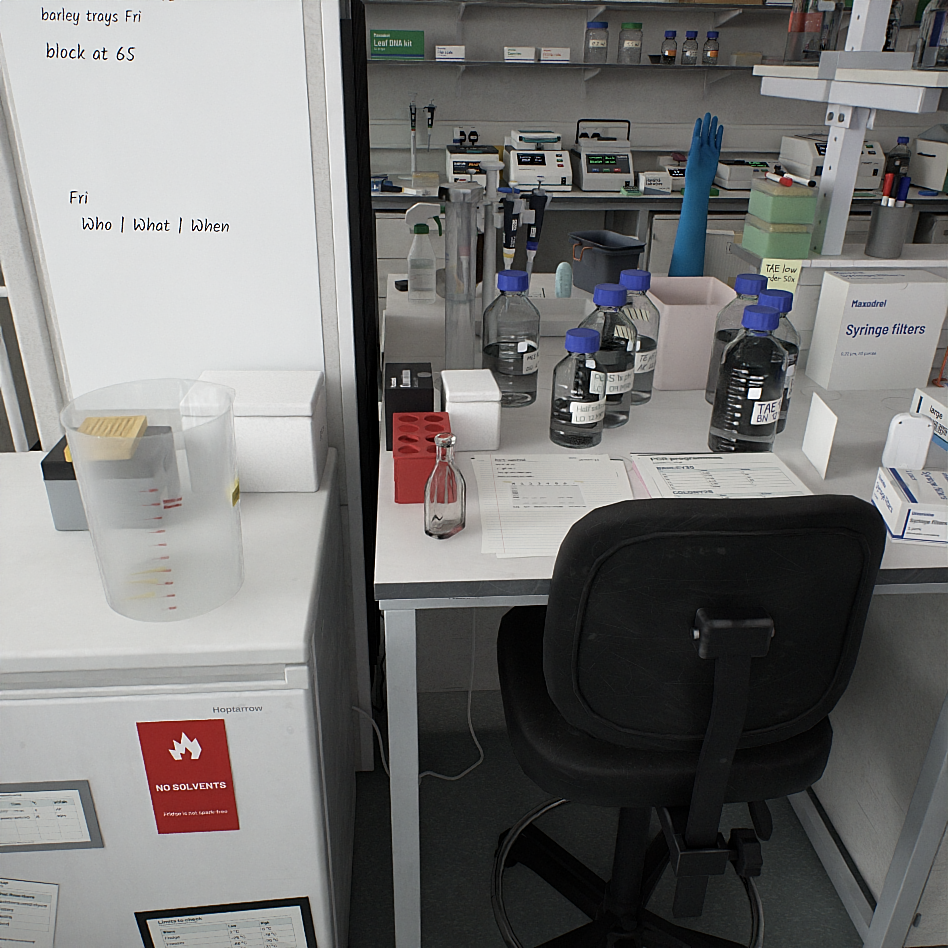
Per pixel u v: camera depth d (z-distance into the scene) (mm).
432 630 1953
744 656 961
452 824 1834
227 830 1146
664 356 1597
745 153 4537
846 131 1580
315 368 1496
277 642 1026
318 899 1219
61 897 1178
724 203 3903
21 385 3191
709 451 1383
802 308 1704
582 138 4078
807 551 931
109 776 1091
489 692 2215
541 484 1262
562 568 972
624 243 2260
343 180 1366
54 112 1290
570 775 1101
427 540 1116
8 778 1079
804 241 1645
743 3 3936
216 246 1393
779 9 3905
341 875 1451
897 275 1618
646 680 1019
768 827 1277
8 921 1189
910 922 1433
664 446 1398
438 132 4319
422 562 1068
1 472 1419
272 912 1221
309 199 1373
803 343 1736
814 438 1340
